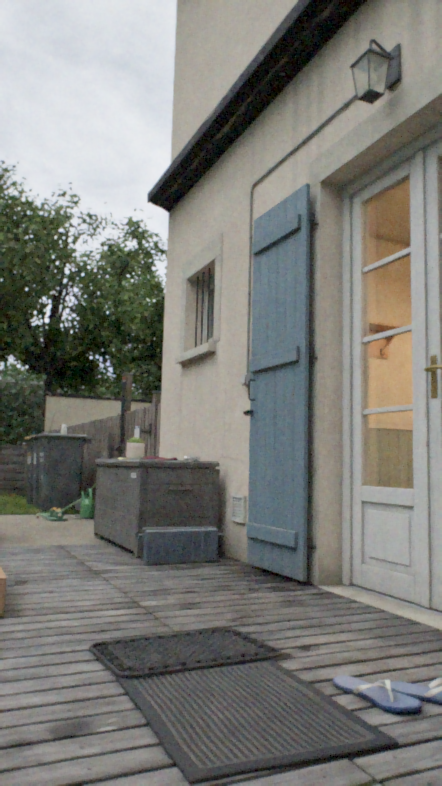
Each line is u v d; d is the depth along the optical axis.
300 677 1.725
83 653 1.891
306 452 3.147
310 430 3.218
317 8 3.179
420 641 2.127
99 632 2.128
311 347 3.197
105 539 4.738
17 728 1.350
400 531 2.790
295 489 3.185
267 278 3.625
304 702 1.526
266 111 3.984
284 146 3.724
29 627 2.169
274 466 3.391
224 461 4.179
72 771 1.169
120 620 2.297
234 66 4.525
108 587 2.890
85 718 1.412
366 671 1.790
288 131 3.691
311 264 3.330
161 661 1.769
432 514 2.606
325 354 3.214
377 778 1.177
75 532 5.152
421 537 2.636
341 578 3.120
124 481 4.185
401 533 2.783
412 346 2.794
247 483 3.844
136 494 3.909
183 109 5.528
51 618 2.298
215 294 4.522
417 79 2.648
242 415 3.978
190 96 5.379
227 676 1.700
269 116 3.939
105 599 2.638
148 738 1.319
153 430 5.623
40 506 7.087
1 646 1.940
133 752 1.251
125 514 4.116
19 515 6.590
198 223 4.969
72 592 2.761
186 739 1.302
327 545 3.104
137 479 3.913
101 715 1.431
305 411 3.169
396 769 1.211
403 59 2.755
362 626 2.300
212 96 4.891
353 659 1.899
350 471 3.131
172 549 3.610
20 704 1.483
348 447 3.146
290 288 3.381
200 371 4.696
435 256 2.702
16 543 4.381
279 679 1.685
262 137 4.010
